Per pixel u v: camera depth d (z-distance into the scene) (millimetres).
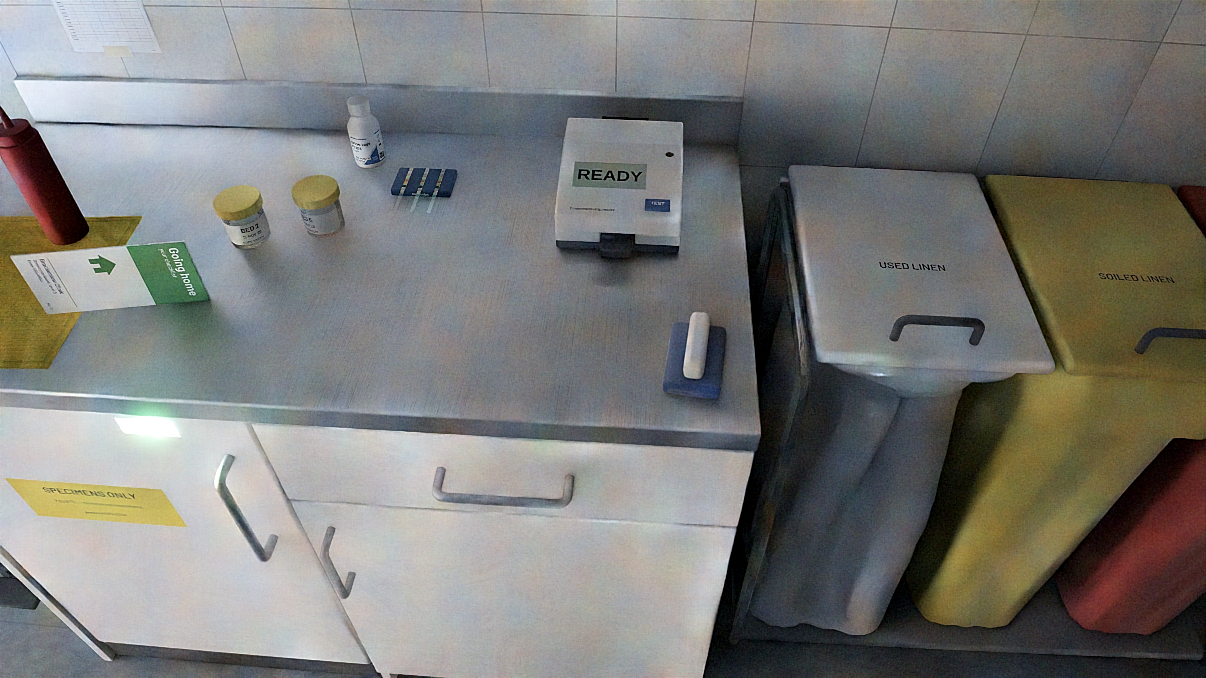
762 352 1692
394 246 1143
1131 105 1243
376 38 1247
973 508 1354
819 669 1634
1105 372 993
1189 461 1257
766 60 1234
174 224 1176
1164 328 981
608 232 1108
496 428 943
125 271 1012
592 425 929
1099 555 1503
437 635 1376
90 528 1230
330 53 1269
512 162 1287
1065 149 1306
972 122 1284
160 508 1170
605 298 1072
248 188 1121
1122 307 1064
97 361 989
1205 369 988
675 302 1067
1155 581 1426
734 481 994
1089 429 1087
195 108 1335
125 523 1210
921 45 1200
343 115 1329
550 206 1208
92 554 1293
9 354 994
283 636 1470
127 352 999
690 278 1100
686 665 1399
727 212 1201
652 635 1321
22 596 1636
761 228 1463
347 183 1246
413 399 951
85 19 1246
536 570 1188
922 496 1256
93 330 1025
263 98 1314
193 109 1336
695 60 1241
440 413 937
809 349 1057
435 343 1013
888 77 1240
